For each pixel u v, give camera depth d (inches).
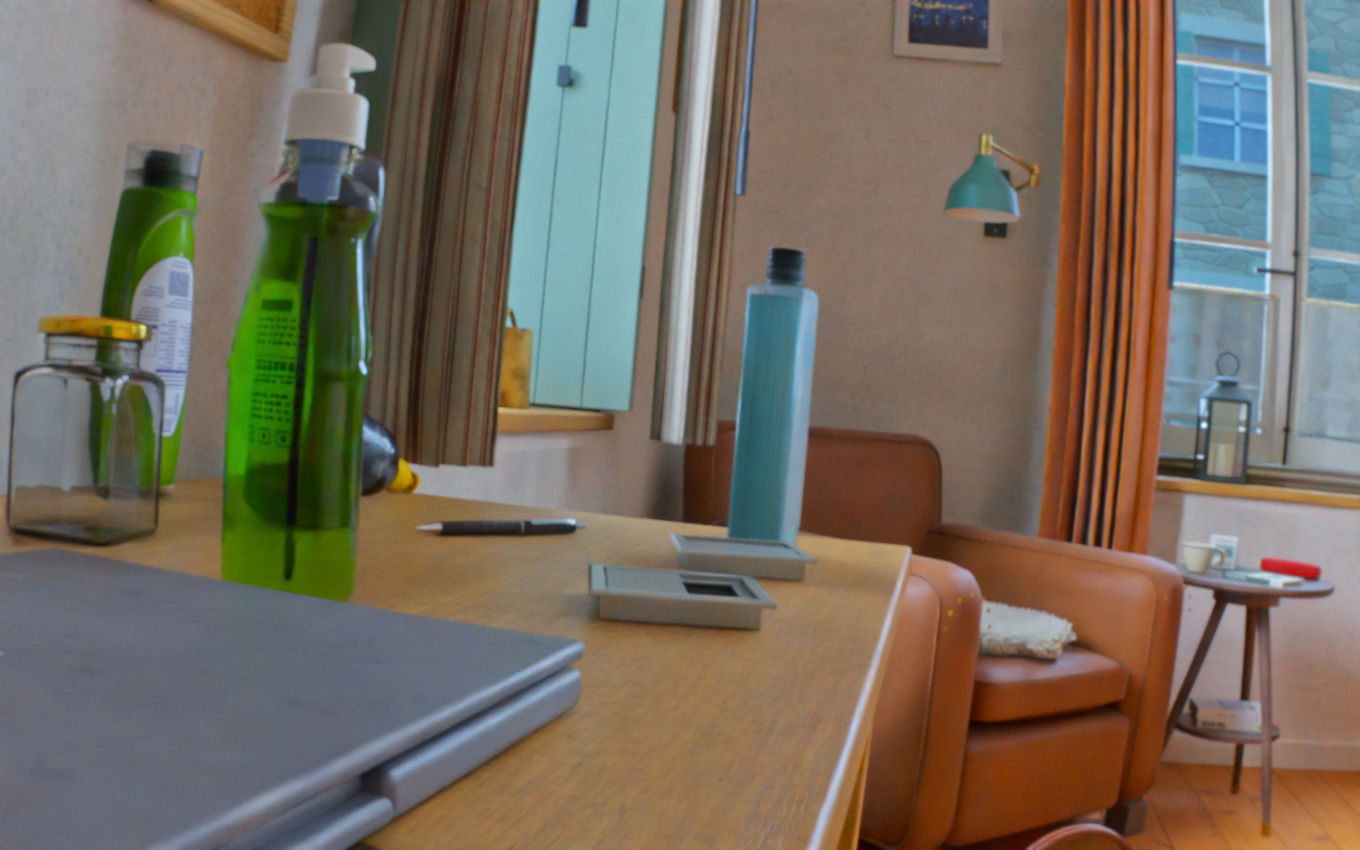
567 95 89.65
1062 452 118.09
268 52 41.60
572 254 89.70
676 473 119.22
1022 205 123.93
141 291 30.47
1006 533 110.89
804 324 32.60
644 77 88.37
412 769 10.46
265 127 43.33
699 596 21.48
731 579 24.34
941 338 126.12
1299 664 117.46
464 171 43.28
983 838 85.66
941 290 126.04
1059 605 101.69
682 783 12.49
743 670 18.30
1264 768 96.48
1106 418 117.82
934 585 81.45
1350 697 116.00
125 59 34.51
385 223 45.35
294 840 8.71
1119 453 117.52
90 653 11.25
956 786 82.26
